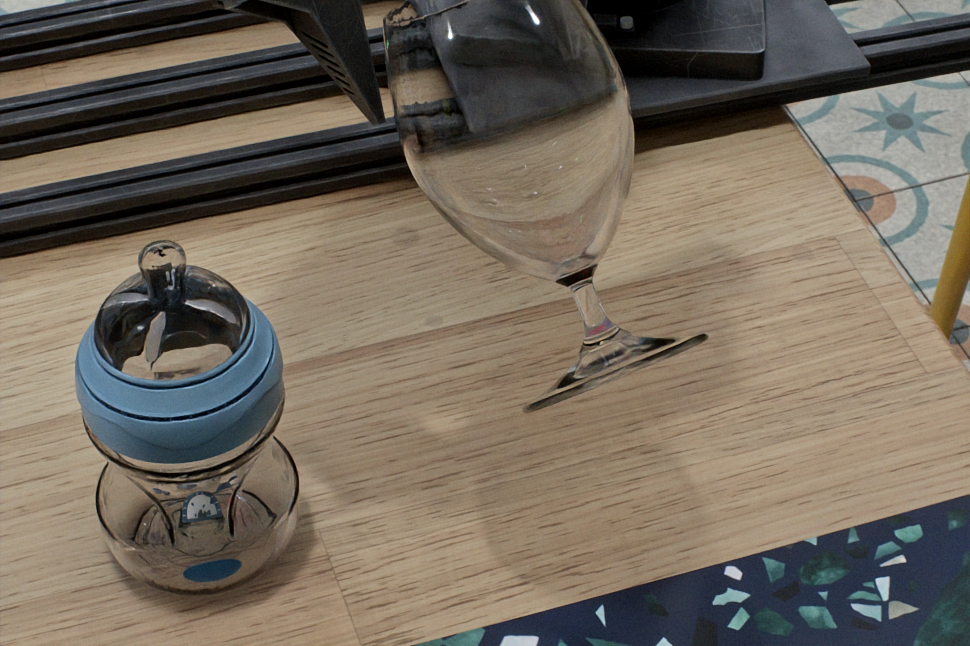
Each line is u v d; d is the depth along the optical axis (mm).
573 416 858
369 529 817
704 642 772
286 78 1002
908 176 2176
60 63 1043
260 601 791
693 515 818
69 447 851
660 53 969
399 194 963
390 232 943
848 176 2177
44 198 937
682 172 970
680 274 919
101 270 929
